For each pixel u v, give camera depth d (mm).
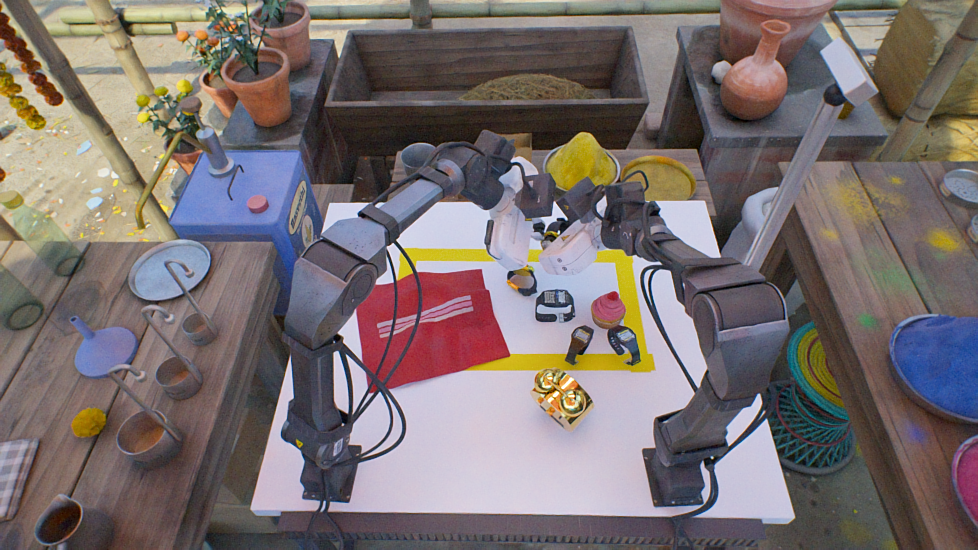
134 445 956
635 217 939
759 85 1727
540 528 937
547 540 963
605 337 1144
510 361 1118
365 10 2436
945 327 996
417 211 833
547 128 1947
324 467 888
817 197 1340
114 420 994
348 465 901
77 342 1092
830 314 1183
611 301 1114
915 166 1390
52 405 1015
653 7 2389
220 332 1095
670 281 1221
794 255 1356
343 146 2392
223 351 1070
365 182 2537
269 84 1808
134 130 2807
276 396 1492
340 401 1079
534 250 1283
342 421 904
